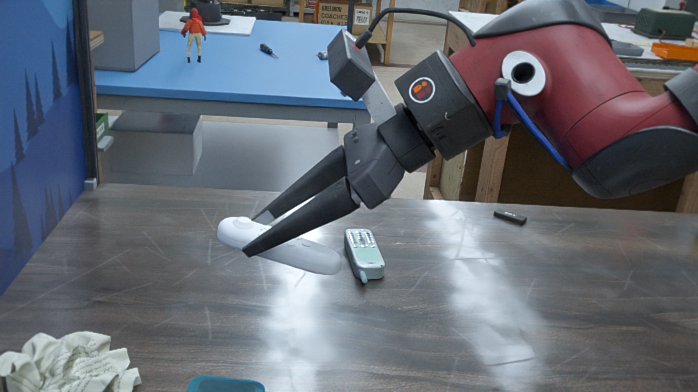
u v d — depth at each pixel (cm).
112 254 104.1
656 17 219.1
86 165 125.0
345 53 55.8
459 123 58.5
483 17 236.0
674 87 48.9
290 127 320.0
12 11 90.2
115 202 121.2
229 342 86.1
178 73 205.6
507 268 110.5
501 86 54.9
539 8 56.8
